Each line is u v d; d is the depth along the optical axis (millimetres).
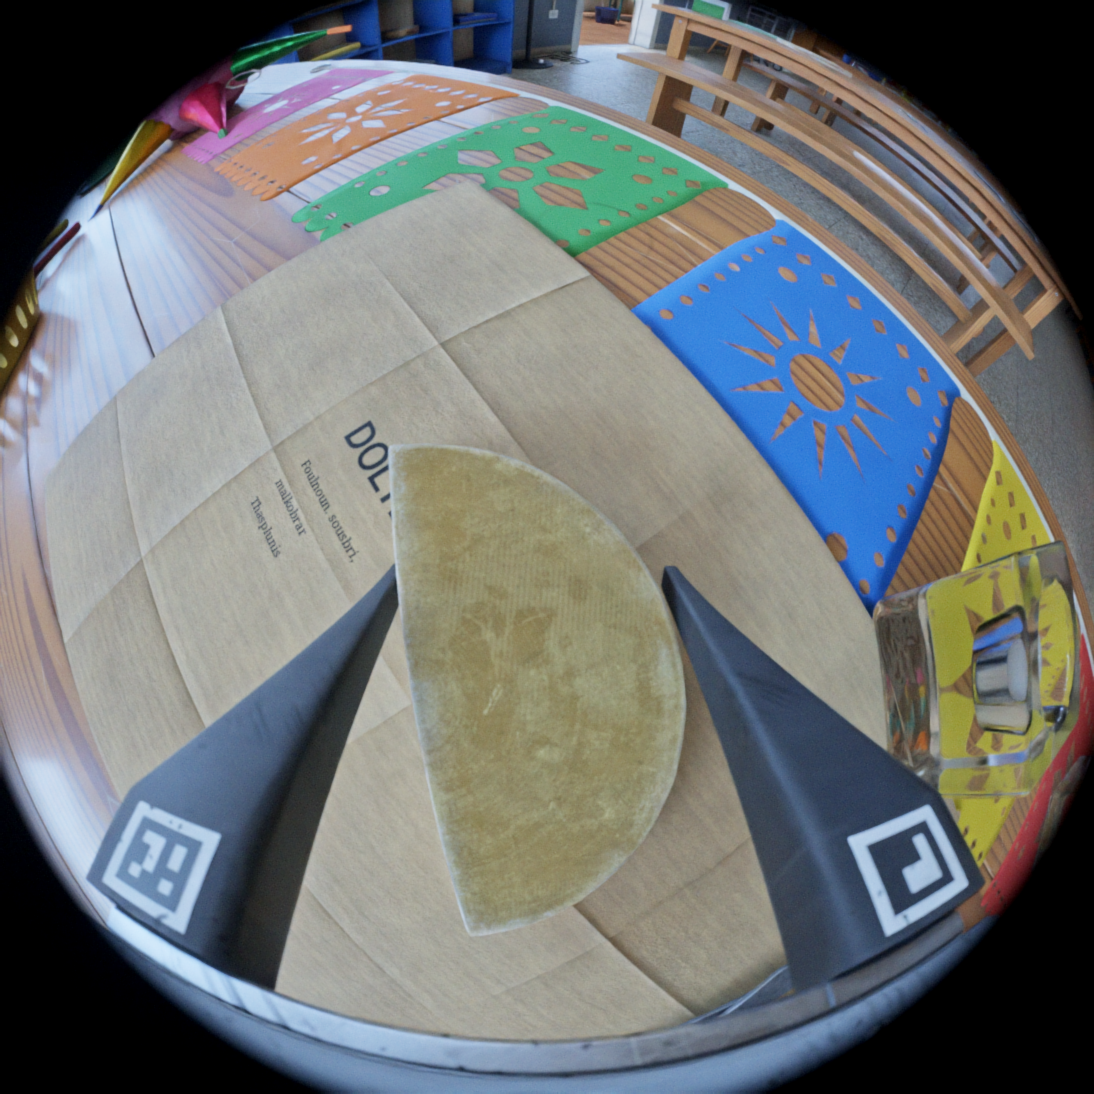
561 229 195
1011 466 187
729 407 173
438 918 116
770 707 74
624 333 173
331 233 191
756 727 71
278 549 143
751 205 219
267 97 281
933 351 202
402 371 163
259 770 57
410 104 243
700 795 132
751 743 71
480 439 157
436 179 205
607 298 178
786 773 60
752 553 153
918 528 168
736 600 148
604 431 161
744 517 156
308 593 141
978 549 168
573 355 168
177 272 185
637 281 189
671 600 125
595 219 199
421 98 247
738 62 1146
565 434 159
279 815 53
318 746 70
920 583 161
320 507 148
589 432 160
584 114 242
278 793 55
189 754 56
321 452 153
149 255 192
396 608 123
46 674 123
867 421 179
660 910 120
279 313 169
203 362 161
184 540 142
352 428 156
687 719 138
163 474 147
